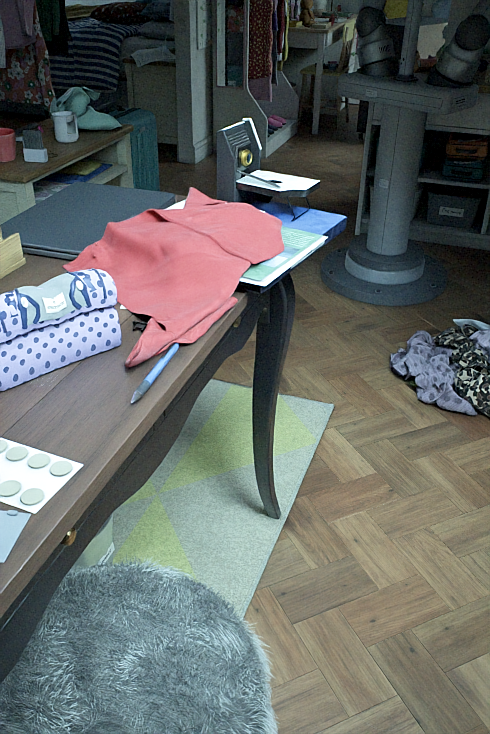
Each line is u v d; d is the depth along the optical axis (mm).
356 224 3433
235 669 970
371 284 2868
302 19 4945
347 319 2706
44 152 2474
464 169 3159
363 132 4989
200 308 946
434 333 2621
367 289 2827
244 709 927
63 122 2685
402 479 1918
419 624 1519
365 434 2087
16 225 1192
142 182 3344
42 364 819
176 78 4225
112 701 909
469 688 1394
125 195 1335
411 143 2649
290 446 2023
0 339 764
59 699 905
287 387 2296
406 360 2295
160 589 1053
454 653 1460
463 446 2046
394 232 2835
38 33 3073
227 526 1748
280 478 1904
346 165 4487
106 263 1089
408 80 2545
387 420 2149
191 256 1017
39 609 727
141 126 3237
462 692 1386
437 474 1939
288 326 1394
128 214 1247
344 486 1890
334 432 2093
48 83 3184
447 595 1586
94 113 2847
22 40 2952
